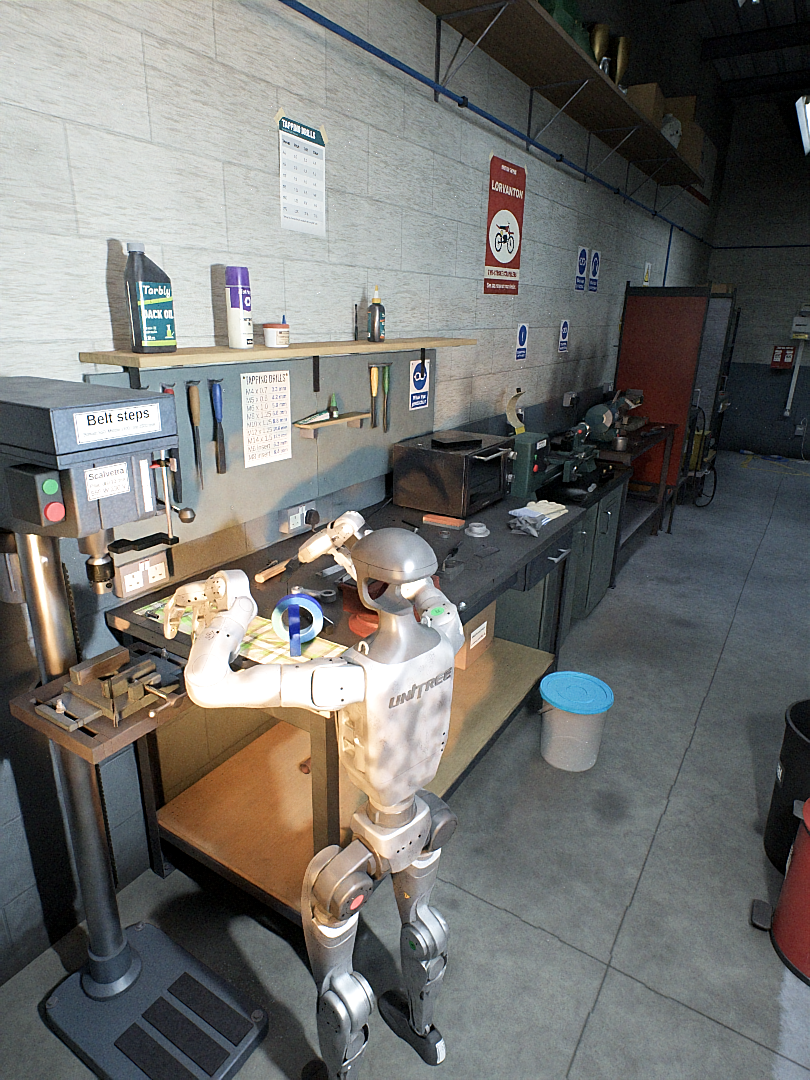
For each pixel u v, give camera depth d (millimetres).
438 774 2139
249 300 1720
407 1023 1556
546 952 1790
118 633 1762
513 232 3304
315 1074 1468
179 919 1861
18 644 1531
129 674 1210
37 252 1397
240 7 1703
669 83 5124
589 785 2427
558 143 3565
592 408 4095
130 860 1957
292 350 1793
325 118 2040
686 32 5247
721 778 2479
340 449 2382
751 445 8381
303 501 2261
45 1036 1558
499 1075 1499
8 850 1613
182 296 1725
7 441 1012
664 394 4976
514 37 2591
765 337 7982
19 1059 1509
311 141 2004
